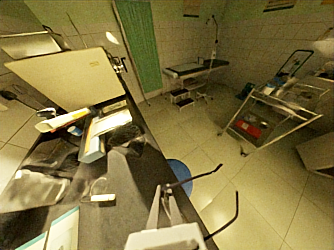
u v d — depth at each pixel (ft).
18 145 1.069
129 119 1.455
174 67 6.270
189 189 1.679
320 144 2.862
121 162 1.190
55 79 1.511
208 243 0.654
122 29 3.493
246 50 5.988
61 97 1.722
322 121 3.711
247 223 2.322
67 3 2.719
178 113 6.004
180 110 5.864
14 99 1.173
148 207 0.845
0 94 1.035
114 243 0.674
